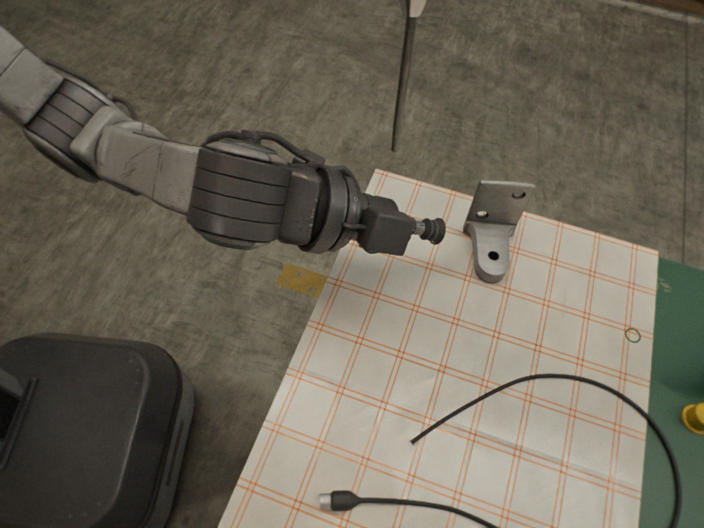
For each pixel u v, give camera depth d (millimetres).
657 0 2197
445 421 427
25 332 1381
